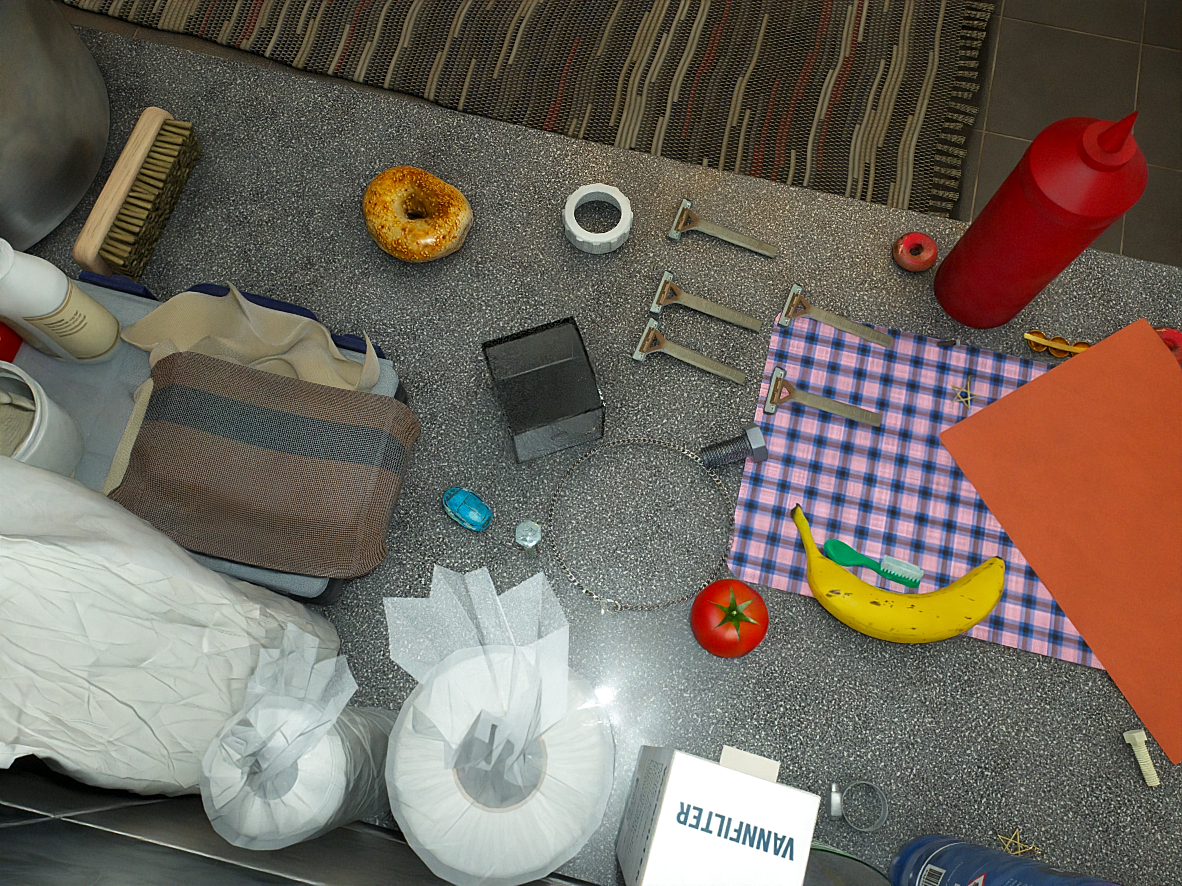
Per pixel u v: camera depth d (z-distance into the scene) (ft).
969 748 2.308
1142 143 6.418
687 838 1.428
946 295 2.619
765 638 2.381
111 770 1.481
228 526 2.063
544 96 6.438
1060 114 6.482
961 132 6.429
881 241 2.732
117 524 1.609
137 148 2.599
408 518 2.462
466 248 2.706
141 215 2.568
